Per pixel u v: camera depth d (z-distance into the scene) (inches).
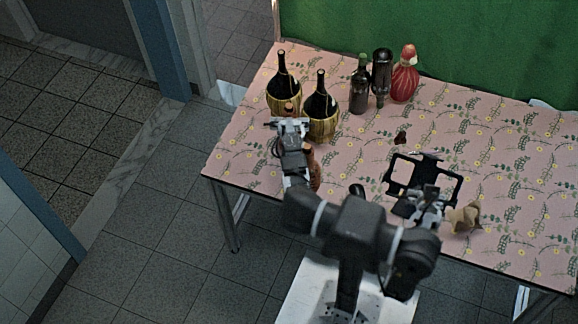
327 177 78.58
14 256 84.75
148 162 115.04
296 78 81.14
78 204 109.80
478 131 82.38
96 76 129.30
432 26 81.54
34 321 94.82
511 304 95.89
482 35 79.14
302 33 92.84
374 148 81.18
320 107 75.84
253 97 87.42
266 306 96.95
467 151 80.40
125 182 112.42
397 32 85.00
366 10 83.04
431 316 95.11
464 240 72.45
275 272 100.49
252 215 107.26
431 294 97.31
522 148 80.42
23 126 121.45
